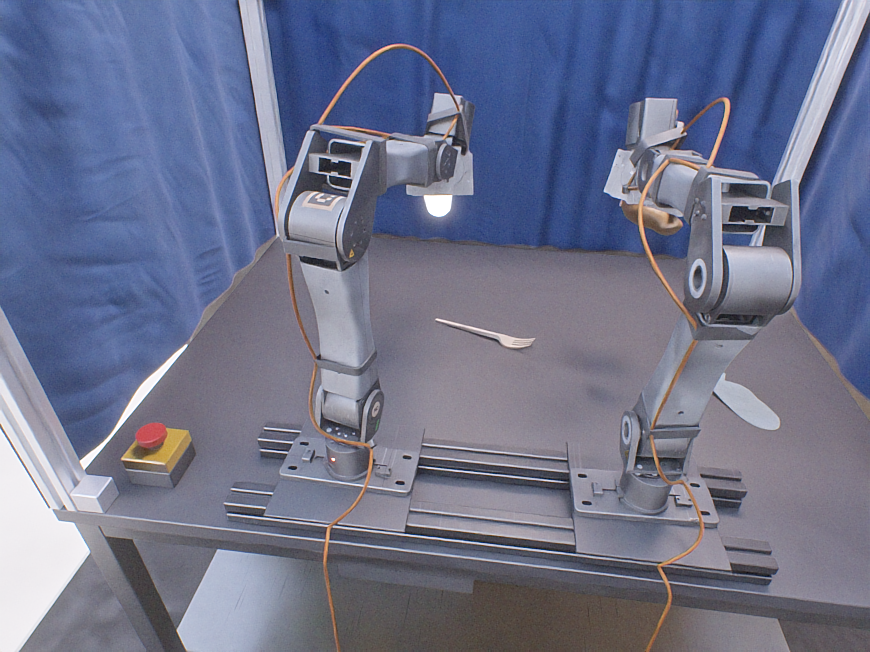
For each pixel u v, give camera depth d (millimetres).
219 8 1158
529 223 1474
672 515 744
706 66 1219
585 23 1204
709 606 763
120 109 877
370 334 687
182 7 1033
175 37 1014
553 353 1122
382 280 1344
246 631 1156
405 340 1146
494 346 1137
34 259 739
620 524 742
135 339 982
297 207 571
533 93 1290
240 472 857
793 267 500
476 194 1450
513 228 1482
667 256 1542
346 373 689
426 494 831
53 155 771
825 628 1438
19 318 729
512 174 1397
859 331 1050
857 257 1072
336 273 594
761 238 1370
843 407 1011
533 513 808
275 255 1435
